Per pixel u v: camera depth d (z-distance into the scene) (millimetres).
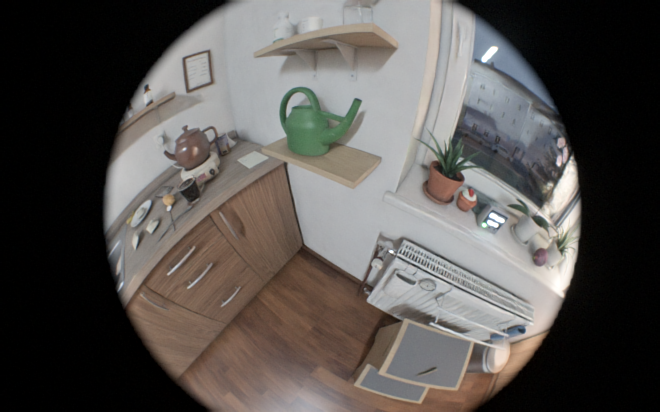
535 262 289
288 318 940
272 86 508
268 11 243
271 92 532
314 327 913
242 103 675
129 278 179
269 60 422
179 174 602
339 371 701
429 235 539
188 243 437
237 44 405
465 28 176
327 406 504
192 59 337
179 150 403
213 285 601
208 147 520
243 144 791
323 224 925
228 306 734
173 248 376
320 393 576
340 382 643
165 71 245
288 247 1094
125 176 295
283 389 565
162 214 397
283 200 858
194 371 436
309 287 1118
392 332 623
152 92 252
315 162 433
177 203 445
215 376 488
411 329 523
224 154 701
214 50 411
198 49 323
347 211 730
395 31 208
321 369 706
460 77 335
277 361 709
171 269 360
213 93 602
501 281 416
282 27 229
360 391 593
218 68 520
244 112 715
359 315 986
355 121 445
